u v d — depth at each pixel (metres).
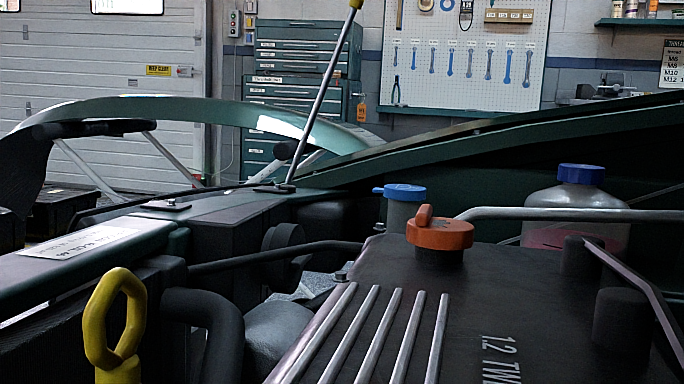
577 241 0.459
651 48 3.642
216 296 0.550
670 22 3.415
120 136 4.532
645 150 0.877
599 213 0.618
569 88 3.788
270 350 0.532
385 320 0.345
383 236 0.573
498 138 0.799
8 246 2.814
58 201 3.066
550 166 0.913
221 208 0.690
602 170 0.709
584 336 0.346
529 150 0.914
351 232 0.866
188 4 4.236
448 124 4.001
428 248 0.472
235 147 4.388
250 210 0.692
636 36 3.651
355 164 0.850
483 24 3.825
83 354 0.453
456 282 0.436
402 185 0.804
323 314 0.369
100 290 0.265
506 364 0.303
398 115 4.070
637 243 0.803
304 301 0.717
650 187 0.788
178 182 4.483
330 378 0.272
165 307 0.550
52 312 0.442
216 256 0.626
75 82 4.550
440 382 0.281
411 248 0.526
